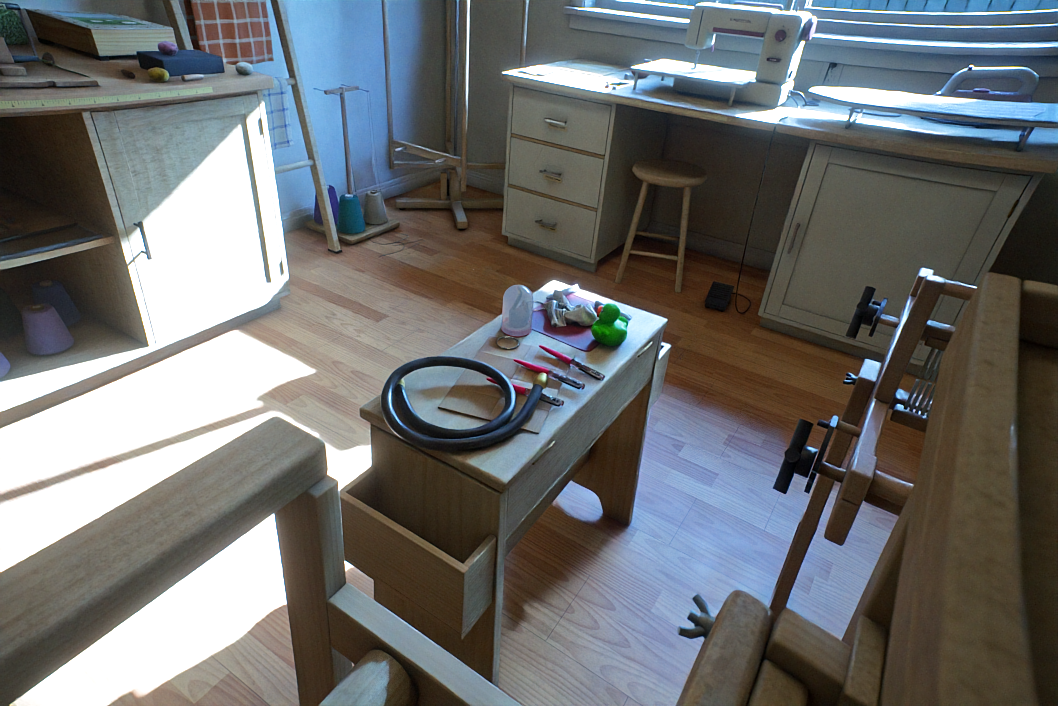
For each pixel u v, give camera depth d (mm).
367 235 2982
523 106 2701
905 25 2530
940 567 150
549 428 1011
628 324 1314
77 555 510
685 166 2699
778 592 1132
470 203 3400
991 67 2354
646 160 2736
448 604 952
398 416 1011
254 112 2022
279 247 2263
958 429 191
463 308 2510
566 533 1585
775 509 1711
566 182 2728
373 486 1071
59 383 1819
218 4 2288
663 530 1618
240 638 1313
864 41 2471
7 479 1640
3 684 457
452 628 972
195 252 2015
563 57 3167
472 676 643
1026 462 212
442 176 3312
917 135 2106
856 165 2132
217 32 2310
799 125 2155
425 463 983
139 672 1256
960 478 169
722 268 3004
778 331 2525
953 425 202
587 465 1612
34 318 1866
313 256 2806
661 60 2666
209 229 2029
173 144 1858
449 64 3350
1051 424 231
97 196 1785
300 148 2935
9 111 1514
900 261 2178
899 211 2124
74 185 1825
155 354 2069
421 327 2365
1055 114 1951
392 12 3132
